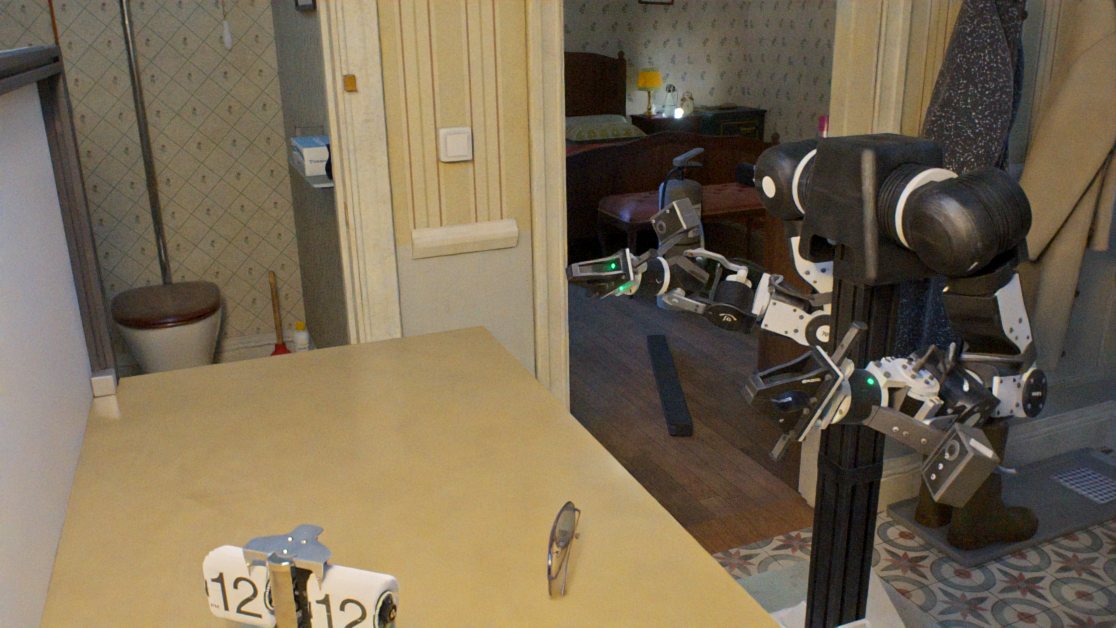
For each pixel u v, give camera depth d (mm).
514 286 1969
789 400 881
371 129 1735
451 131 1786
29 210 1239
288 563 806
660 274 1293
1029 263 2489
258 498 1224
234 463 1322
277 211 3723
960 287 999
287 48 3215
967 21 2046
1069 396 2840
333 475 1282
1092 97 2210
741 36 7288
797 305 1281
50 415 1188
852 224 1081
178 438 1405
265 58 3538
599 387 3521
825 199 1122
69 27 3247
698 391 3464
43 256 1295
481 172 1866
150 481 1274
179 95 3455
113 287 3556
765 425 3169
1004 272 981
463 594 1013
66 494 1217
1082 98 2221
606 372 3666
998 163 2124
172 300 3170
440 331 1931
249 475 1286
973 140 2082
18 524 945
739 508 2647
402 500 1212
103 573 1062
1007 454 2767
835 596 1266
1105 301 2778
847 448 1195
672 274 1324
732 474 2841
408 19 1722
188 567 1071
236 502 1215
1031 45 2360
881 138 1104
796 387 850
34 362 1137
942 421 915
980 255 943
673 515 2618
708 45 7194
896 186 1032
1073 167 2269
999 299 983
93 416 1489
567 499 1207
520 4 1798
